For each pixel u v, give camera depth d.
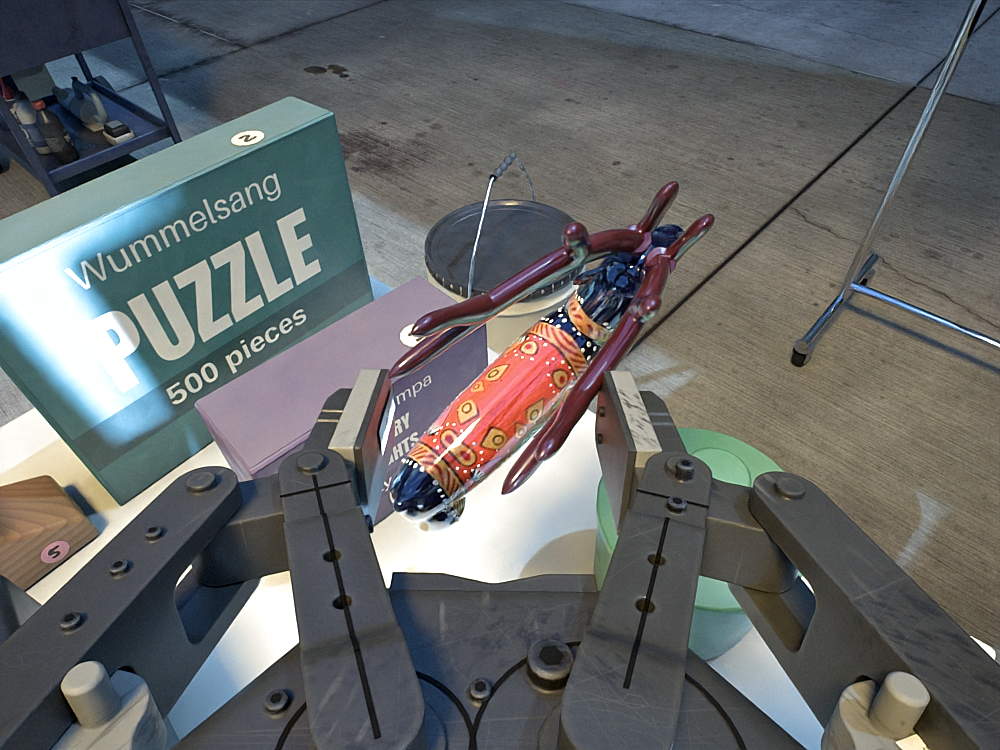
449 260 1.227
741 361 1.562
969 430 1.388
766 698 0.351
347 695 0.067
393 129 2.524
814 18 3.286
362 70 2.978
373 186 2.217
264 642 0.384
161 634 0.094
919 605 0.087
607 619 0.079
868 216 1.984
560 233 1.277
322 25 3.468
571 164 2.274
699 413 1.452
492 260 1.222
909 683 0.076
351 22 3.483
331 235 0.487
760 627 0.111
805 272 1.797
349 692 0.067
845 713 0.080
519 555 0.418
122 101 2.380
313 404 0.355
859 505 1.270
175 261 0.398
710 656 0.359
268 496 0.115
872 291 1.499
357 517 0.096
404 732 0.063
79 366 0.381
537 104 2.638
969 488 1.286
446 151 2.377
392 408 0.157
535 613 0.087
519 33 3.253
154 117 2.235
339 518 0.095
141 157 2.449
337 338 0.393
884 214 1.378
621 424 0.130
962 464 1.327
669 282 1.786
